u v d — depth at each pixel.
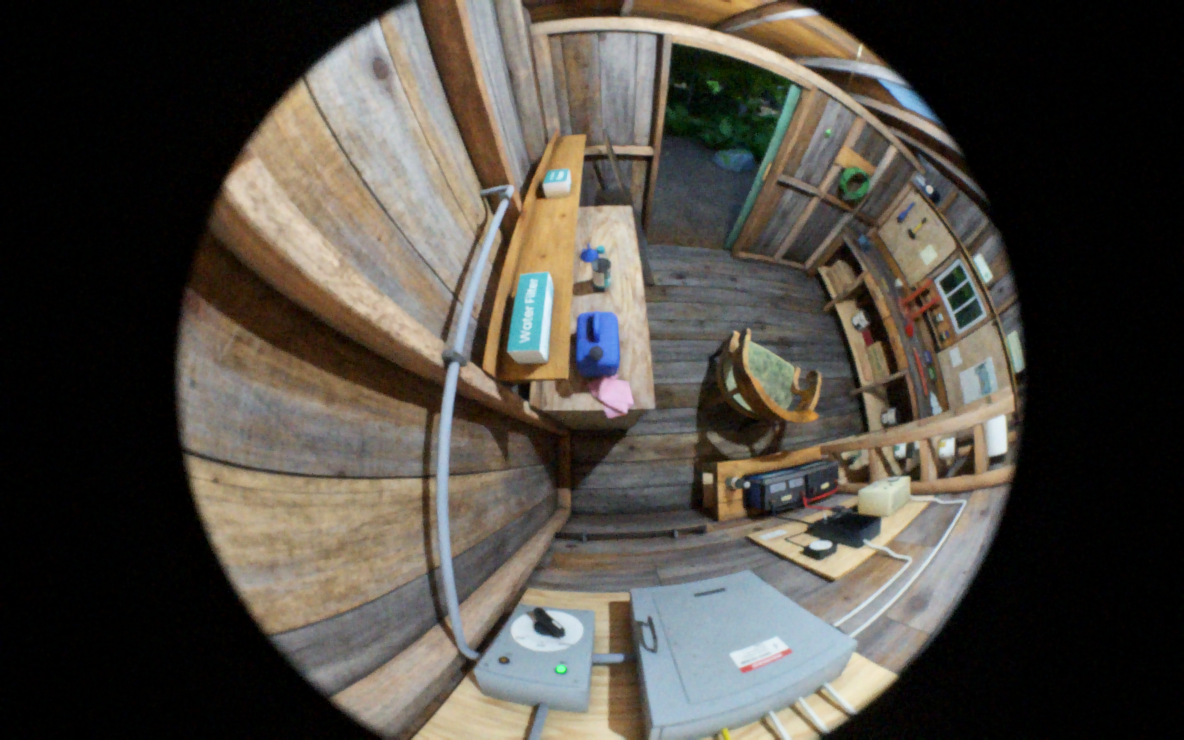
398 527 0.278
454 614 0.229
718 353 1.712
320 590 0.083
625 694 0.164
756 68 1.728
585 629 0.297
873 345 1.537
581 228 1.209
